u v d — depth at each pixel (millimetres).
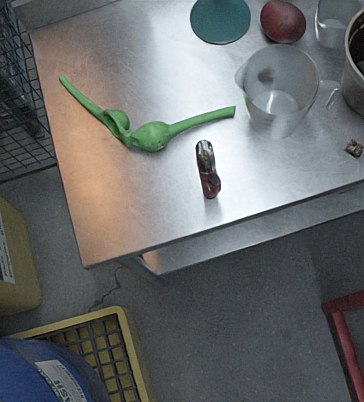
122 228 946
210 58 1011
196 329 1758
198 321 1764
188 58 1016
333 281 1747
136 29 1045
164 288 1804
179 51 1022
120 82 1019
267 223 1576
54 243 1885
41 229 1904
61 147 998
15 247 1695
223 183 947
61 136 1003
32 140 1996
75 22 1065
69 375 1341
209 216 934
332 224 1796
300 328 1721
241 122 972
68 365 1390
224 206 936
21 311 1799
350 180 923
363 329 1696
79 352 1636
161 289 1804
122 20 1054
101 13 1063
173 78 1009
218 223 930
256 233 1572
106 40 1046
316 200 1577
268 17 958
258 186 938
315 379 1674
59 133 1006
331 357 1686
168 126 942
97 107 973
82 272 1848
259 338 1728
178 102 995
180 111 990
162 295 1799
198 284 1795
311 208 1573
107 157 983
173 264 1576
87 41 1050
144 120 993
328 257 1769
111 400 1717
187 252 1581
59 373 1288
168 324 1772
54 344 1575
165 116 991
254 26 1019
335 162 934
